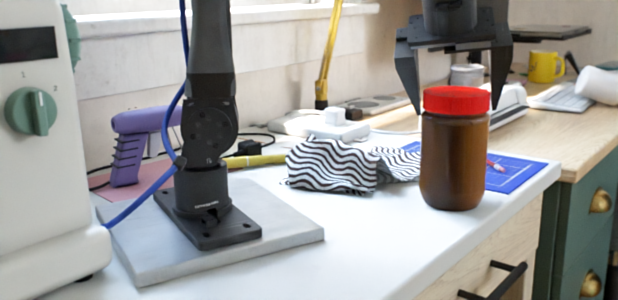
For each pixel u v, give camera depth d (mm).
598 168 1124
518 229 859
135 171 858
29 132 517
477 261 747
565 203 1000
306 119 1161
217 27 618
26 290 525
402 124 1278
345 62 1502
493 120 1160
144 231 660
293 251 640
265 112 1294
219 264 605
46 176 549
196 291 559
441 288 670
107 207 735
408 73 718
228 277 585
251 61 1211
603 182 1179
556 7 2140
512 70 1954
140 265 579
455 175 722
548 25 2056
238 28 1169
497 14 1748
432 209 752
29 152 534
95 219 740
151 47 1015
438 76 1922
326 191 826
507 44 667
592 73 1398
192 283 575
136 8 1070
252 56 1211
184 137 638
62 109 553
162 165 955
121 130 831
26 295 526
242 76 1222
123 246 622
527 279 989
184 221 661
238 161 925
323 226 705
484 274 774
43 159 545
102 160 994
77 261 561
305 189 835
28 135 531
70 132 563
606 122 1263
